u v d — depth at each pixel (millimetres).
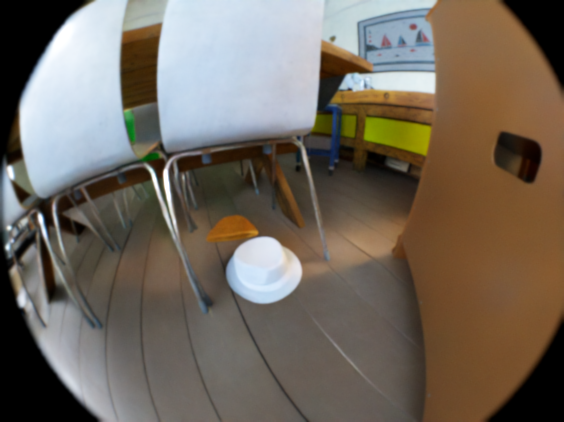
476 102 165
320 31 270
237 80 263
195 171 1644
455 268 226
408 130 986
